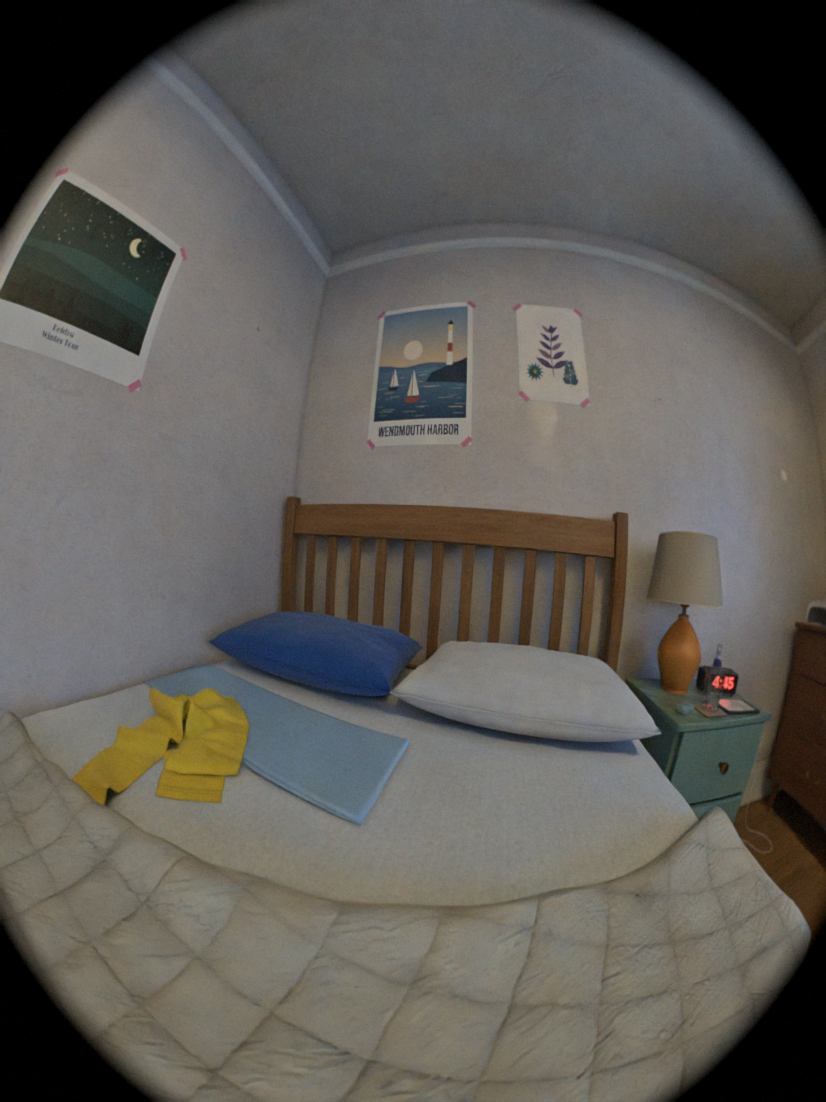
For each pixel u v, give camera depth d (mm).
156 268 457
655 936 127
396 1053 85
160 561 711
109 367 429
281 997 111
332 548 1226
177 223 448
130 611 608
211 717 494
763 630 728
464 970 151
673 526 898
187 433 753
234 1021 74
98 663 494
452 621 1159
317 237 1150
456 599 1154
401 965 156
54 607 363
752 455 730
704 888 142
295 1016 99
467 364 1123
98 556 498
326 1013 109
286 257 991
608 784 433
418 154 733
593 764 501
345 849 315
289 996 114
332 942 162
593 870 268
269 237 854
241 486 1031
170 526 738
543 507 1056
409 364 1193
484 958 159
